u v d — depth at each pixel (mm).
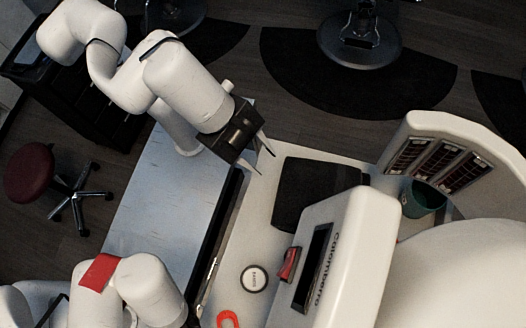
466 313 171
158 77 364
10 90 2094
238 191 1487
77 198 1752
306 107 1756
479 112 1532
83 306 351
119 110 1558
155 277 378
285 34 1960
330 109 1717
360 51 1775
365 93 1703
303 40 1915
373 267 171
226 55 2002
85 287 372
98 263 402
